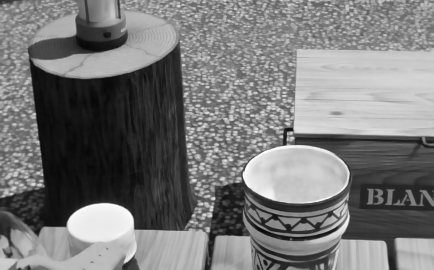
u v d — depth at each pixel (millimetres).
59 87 1835
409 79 2011
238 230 2100
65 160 1919
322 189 747
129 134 1889
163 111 1928
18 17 3103
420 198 1893
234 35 2957
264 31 2978
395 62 2080
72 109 1848
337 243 718
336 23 3019
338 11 3098
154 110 1905
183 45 2903
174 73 1934
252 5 3152
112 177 1922
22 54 2869
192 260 804
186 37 2951
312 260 708
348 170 709
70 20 2037
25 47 2910
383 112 1894
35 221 2142
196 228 2109
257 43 2905
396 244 819
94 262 420
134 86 1847
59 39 1957
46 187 2037
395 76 2024
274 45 2891
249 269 794
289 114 2532
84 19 1892
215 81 2699
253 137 2435
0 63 2821
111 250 439
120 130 1876
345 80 2013
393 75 2028
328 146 1849
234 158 2352
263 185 744
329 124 1858
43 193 2237
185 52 2861
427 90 1969
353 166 1867
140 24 2013
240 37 2944
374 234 1945
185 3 3176
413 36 2928
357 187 1891
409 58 2095
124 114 1864
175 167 2025
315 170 744
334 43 2896
